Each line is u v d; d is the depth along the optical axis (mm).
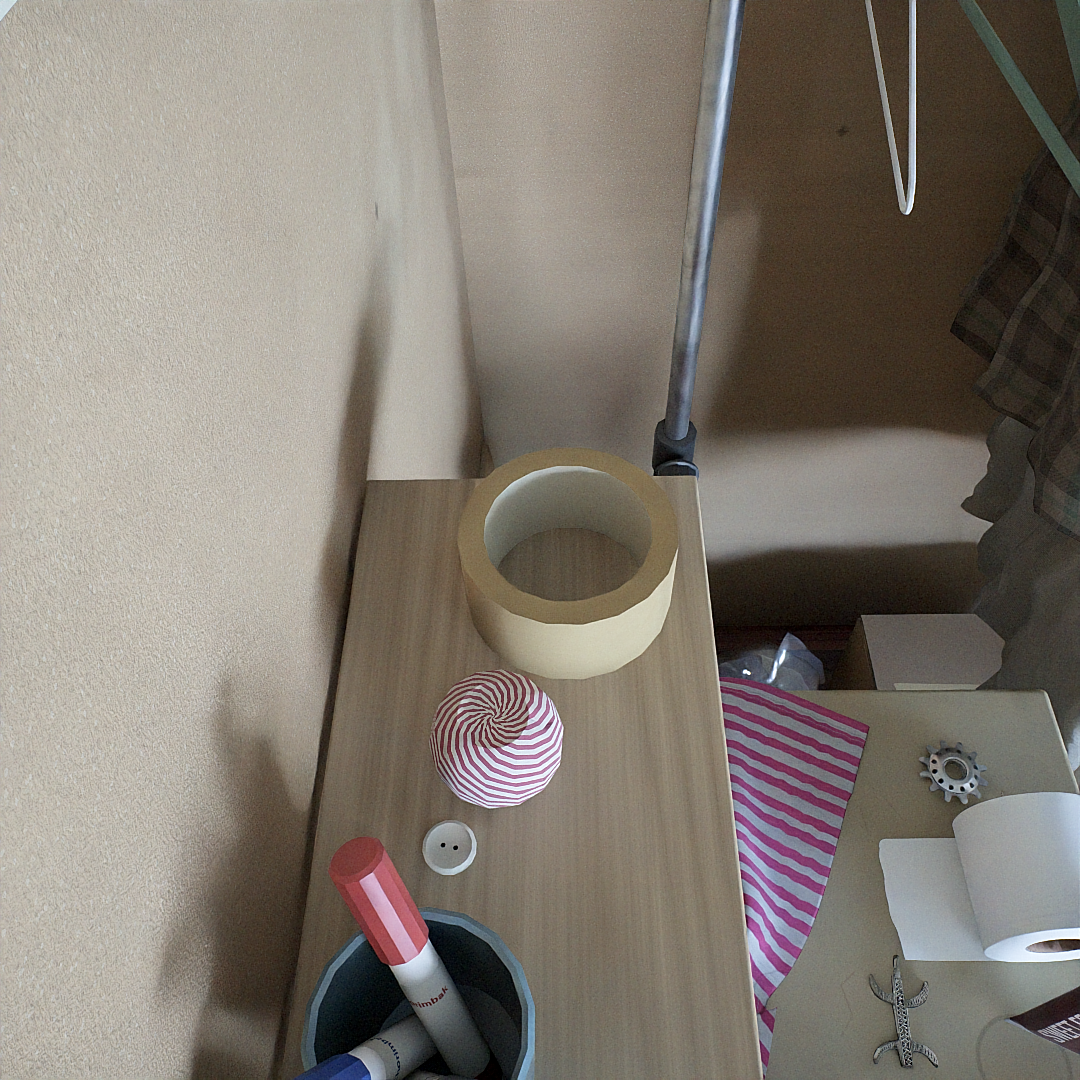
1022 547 1063
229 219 335
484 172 1012
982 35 588
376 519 520
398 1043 310
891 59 911
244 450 347
